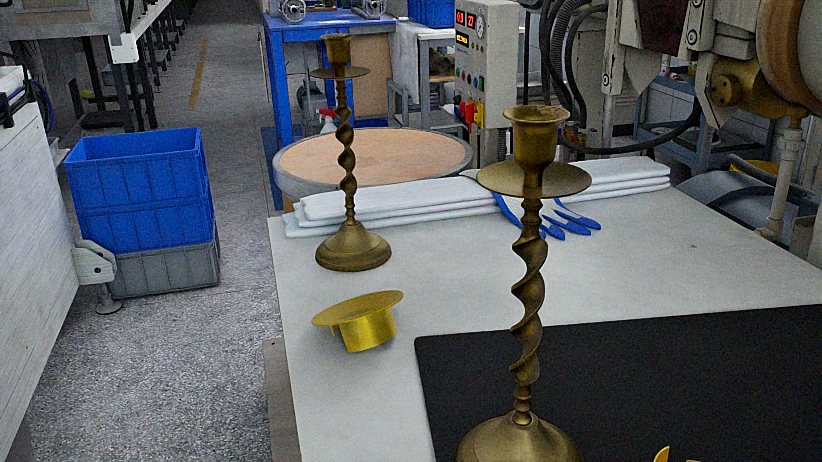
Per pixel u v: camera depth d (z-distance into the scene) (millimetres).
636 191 1044
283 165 1367
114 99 4136
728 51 1161
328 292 791
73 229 2827
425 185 1012
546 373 629
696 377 617
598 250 872
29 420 1703
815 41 981
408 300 769
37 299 1718
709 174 1596
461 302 761
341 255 843
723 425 557
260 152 3753
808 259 887
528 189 418
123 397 1777
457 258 863
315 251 895
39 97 3452
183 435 1634
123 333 2067
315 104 3286
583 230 916
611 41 1463
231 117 4502
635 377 620
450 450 540
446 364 647
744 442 538
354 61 3110
